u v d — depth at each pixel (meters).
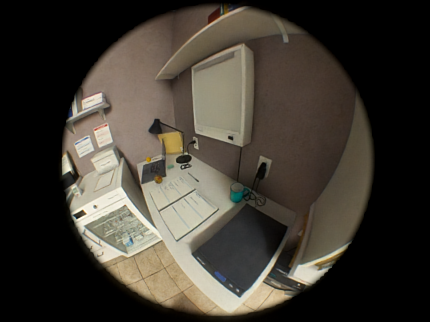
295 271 0.127
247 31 0.195
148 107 0.836
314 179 0.326
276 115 0.372
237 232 0.360
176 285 0.427
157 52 0.585
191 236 0.376
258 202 0.541
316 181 0.319
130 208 0.496
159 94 0.859
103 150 0.558
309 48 0.127
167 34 0.501
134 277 0.351
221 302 0.121
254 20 0.122
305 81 0.220
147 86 0.727
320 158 0.286
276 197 0.514
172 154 1.124
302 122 0.302
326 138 0.245
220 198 0.585
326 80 0.157
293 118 0.323
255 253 0.269
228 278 0.198
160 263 0.603
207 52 0.402
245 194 0.566
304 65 0.187
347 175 0.146
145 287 0.303
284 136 0.382
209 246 0.309
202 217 0.458
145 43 0.432
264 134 0.451
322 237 0.139
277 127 0.391
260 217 0.414
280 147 0.414
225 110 0.465
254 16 0.101
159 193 0.588
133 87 0.628
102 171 0.509
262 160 0.505
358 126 0.104
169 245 0.323
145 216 0.648
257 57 0.294
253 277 0.186
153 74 0.703
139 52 0.460
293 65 0.218
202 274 0.226
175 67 0.562
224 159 0.731
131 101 0.679
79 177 0.390
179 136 0.932
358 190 0.080
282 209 0.473
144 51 0.488
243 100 0.369
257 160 0.534
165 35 0.497
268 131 0.430
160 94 0.866
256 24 0.141
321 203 0.263
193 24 0.344
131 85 0.603
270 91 0.343
